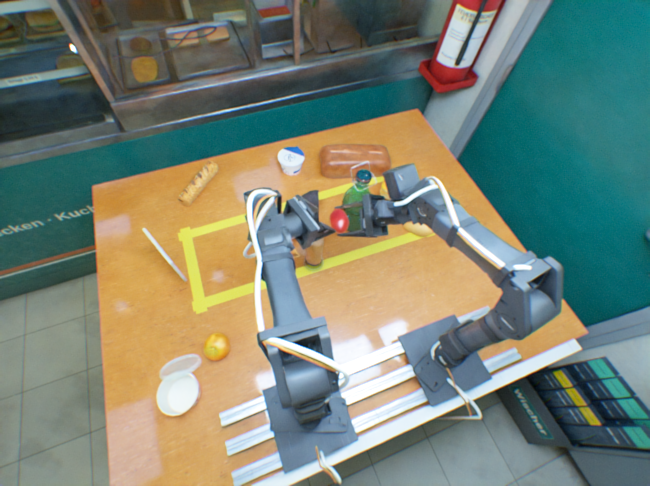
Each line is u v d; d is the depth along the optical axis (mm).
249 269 1011
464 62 1276
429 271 1032
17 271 1658
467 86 1382
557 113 1116
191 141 1382
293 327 437
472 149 1535
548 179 1220
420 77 1553
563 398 1302
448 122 1633
